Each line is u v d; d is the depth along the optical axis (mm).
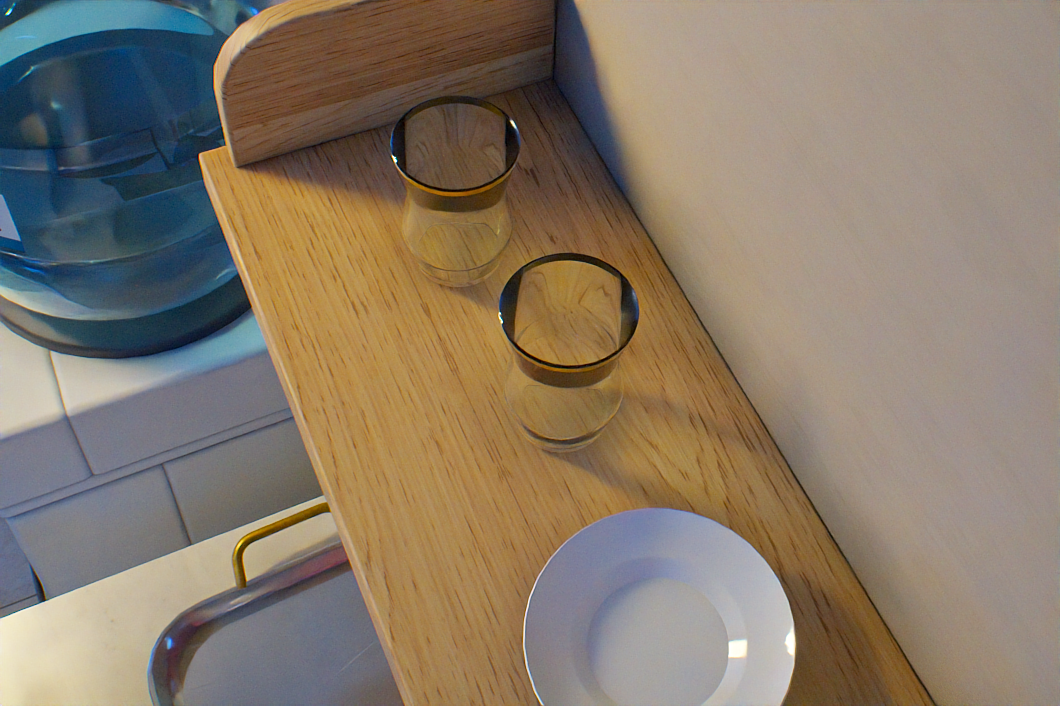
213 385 1083
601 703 577
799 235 586
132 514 1160
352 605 1034
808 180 564
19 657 986
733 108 608
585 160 781
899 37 472
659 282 731
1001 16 418
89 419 1041
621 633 601
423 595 607
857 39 497
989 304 470
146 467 1121
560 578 604
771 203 601
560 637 590
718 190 649
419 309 703
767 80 570
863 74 500
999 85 429
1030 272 443
